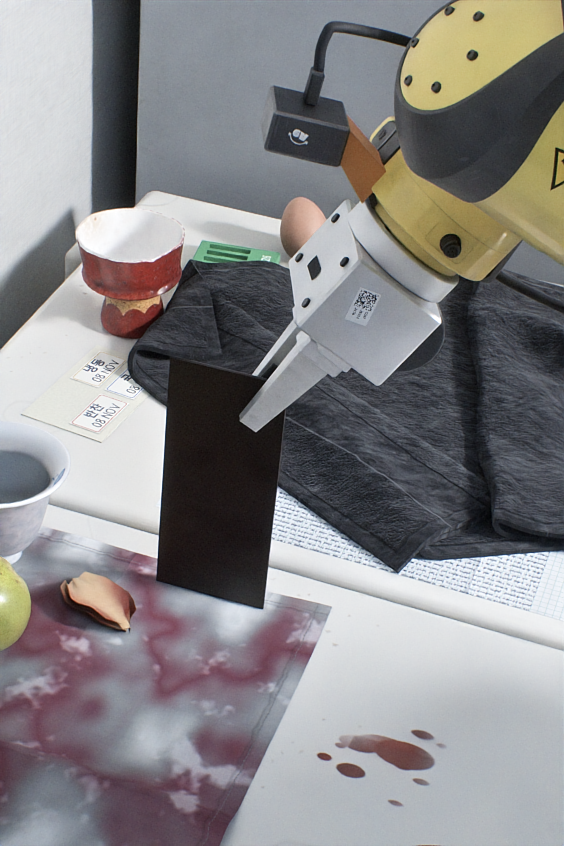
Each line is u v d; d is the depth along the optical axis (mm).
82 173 1588
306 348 932
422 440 1210
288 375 947
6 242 1462
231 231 1471
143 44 1503
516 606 1086
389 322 909
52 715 976
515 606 1086
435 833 925
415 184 880
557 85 720
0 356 1282
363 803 939
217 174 1550
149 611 1055
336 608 1072
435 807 941
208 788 938
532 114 727
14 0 1358
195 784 940
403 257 897
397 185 887
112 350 1298
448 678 1027
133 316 1305
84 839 903
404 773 960
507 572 1114
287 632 1049
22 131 1436
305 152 877
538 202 767
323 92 1469
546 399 1257
